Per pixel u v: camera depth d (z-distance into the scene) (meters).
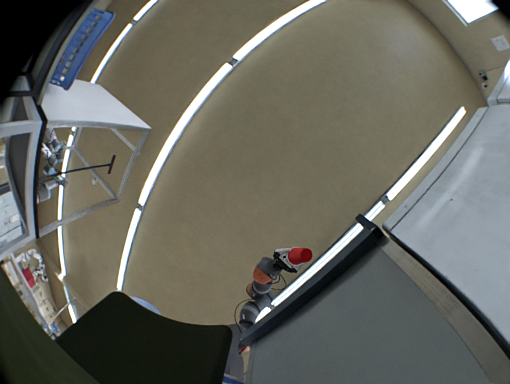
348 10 0.955
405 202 0.416
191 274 2.640
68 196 1.920
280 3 0.948
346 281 0.432
